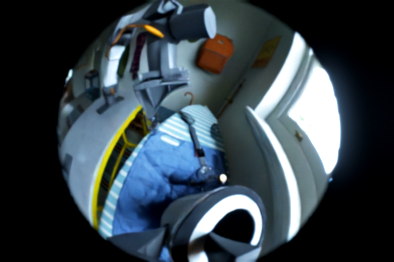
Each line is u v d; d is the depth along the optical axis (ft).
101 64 1.884
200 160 0.950
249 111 1.188
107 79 0.561
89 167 0.322
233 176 1.100
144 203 0.432
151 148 0.815
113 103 0.988
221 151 1.222
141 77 0.324
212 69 2.126
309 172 0.237
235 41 1.580
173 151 0.905
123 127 0.985
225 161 1.128
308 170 0.262
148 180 0.589
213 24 0.166
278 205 0.272
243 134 1.336
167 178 0.681
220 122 2.774
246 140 1.197
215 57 1.736
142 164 0.659
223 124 2.442
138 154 0.700
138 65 2.362
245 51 1.751
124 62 2.185
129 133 3.631
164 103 3.796
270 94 0.973
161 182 0.631
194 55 2.260
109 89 0.721
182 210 0.253
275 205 0.304
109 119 0.825
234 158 1.298
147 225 0.297
